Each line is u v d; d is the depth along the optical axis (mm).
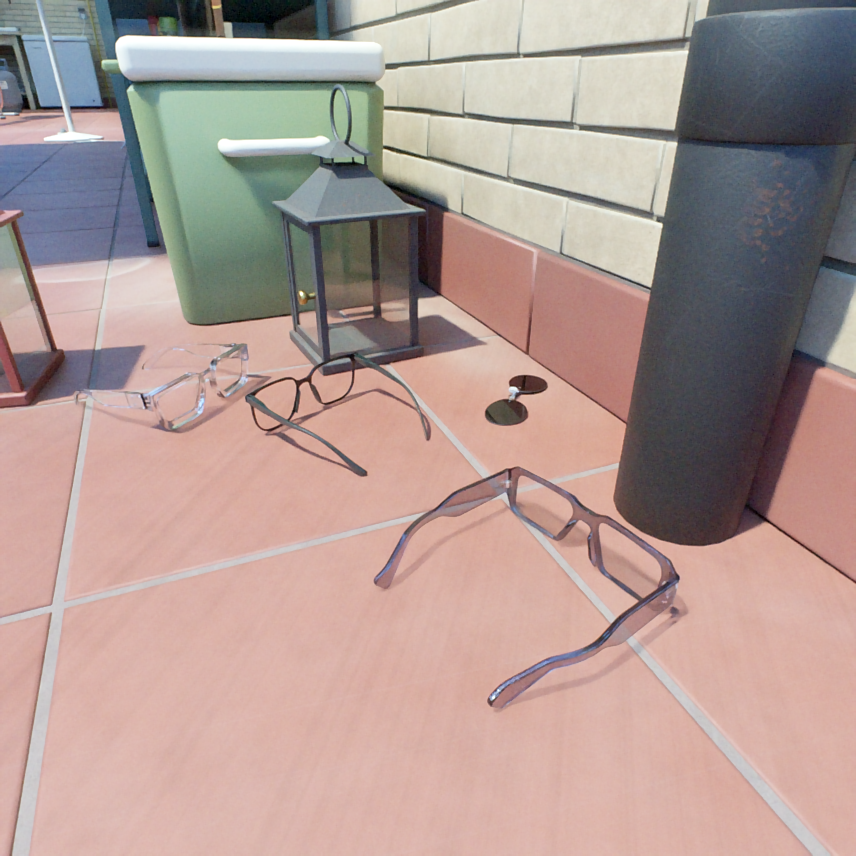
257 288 866
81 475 538
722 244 355
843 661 363
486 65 747
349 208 660
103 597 410
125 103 1162
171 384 589
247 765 307
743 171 335
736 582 420
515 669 358
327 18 1225
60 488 518
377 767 306
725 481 426
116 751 314
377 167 854
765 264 352
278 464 551
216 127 751
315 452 569
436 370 732
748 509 493
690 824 283
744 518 482
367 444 582
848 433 402
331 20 1276
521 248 733
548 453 568
